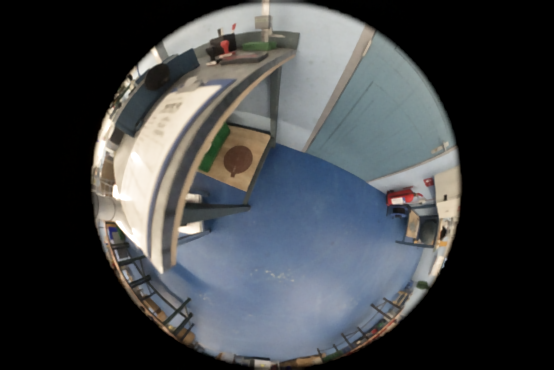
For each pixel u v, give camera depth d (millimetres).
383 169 667
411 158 352
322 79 313
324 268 830
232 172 769
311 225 911
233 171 771
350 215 940
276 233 888
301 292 765
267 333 536
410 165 401
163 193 82
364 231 911
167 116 99
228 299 697
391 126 315
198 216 226
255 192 944
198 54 173
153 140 90
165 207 82
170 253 87
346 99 359
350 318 564
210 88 109
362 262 836
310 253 861
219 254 818
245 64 136
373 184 970
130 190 71
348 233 905
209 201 907
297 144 940
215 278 753
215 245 833
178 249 775
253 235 875
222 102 114
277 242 873
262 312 677
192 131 97
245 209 757
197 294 655
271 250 856
